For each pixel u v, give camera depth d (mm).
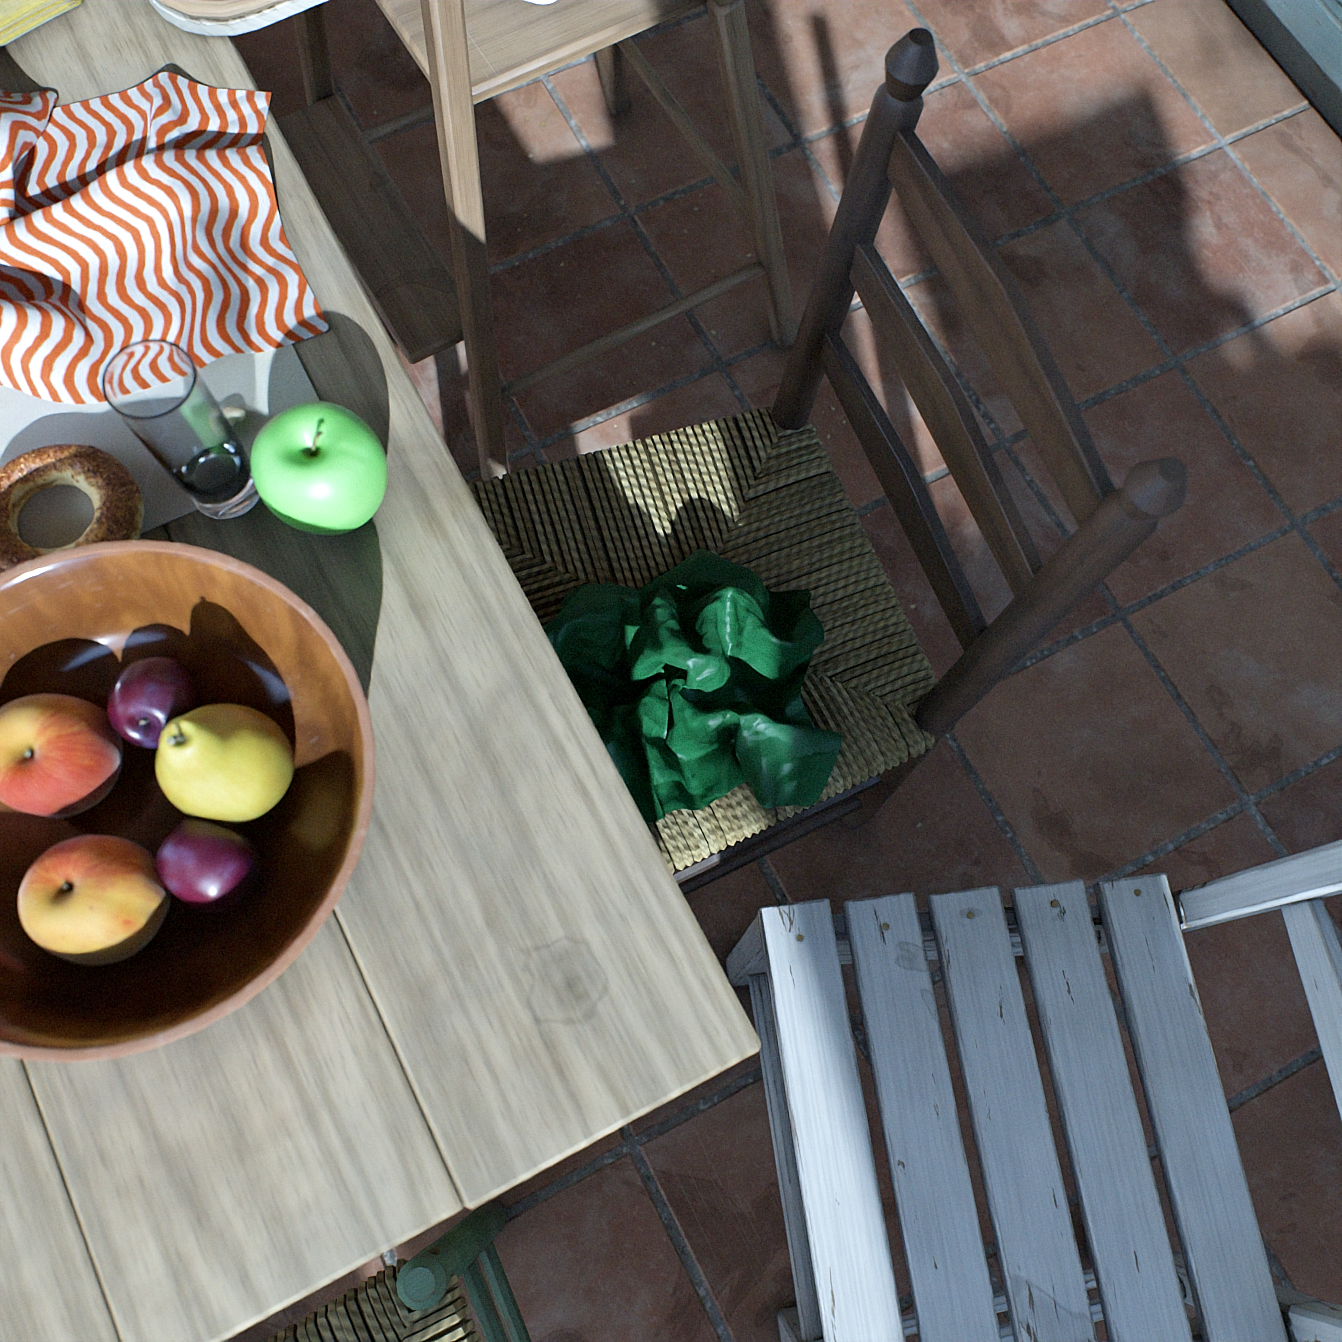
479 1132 666
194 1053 675
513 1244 1333
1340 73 1725
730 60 1216
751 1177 1360
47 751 652
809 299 989
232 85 883
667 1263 1331
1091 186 1797
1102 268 1756
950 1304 917
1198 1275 928
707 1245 1338
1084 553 737
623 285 1721
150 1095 667
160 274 827
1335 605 1597
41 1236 644
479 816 720
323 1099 669
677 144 1801
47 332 784
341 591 762
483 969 693
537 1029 683
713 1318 1318
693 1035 685
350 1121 666
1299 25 1750
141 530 766
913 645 1090
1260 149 1826
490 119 1806
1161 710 1545
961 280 787
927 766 1514
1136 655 1568
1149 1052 979
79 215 814
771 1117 1215
